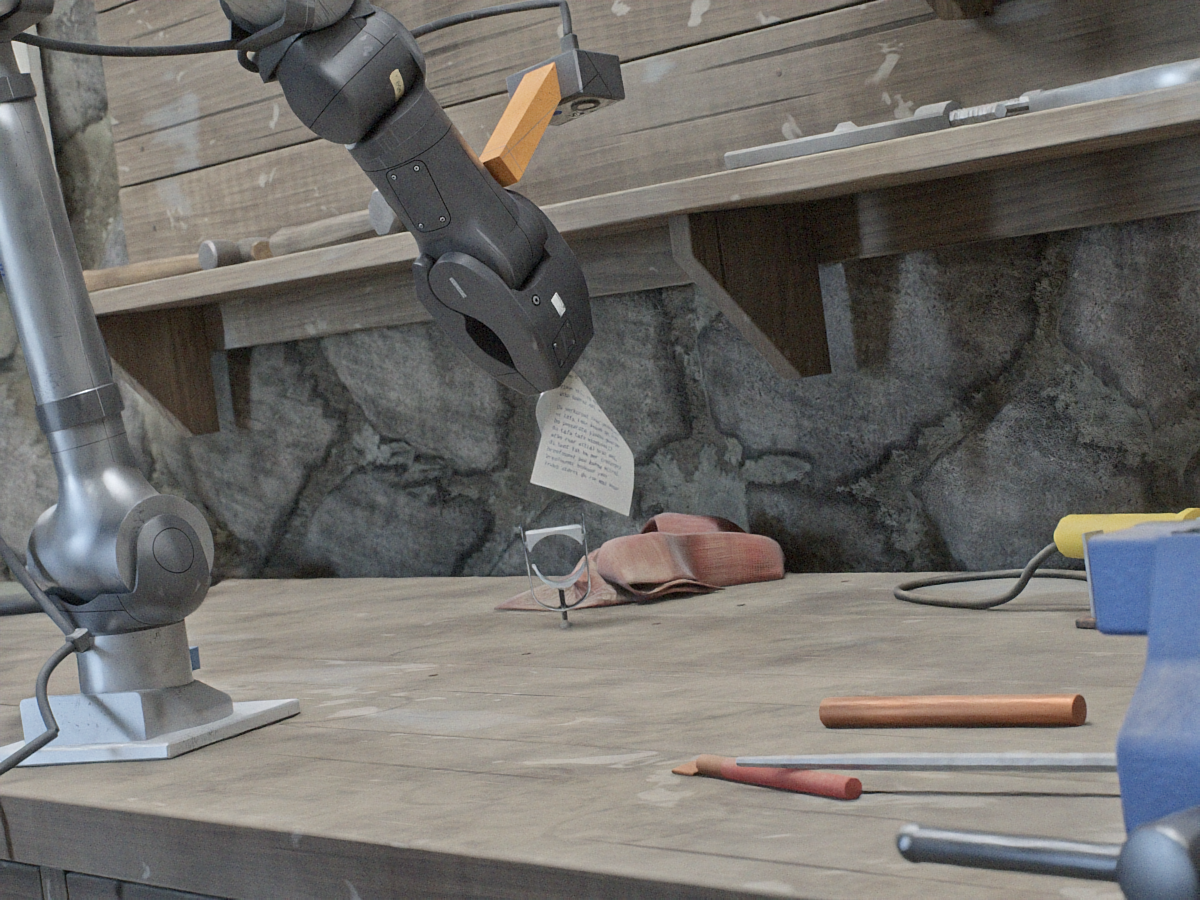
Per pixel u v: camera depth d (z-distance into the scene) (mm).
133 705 1499
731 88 1988
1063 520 1562
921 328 1911
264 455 2622
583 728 1393
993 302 1858
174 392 2598
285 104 2463
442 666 1737
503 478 2356
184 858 1296
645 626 1810
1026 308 1847
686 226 1863
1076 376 1831
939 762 1086
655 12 2043
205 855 1279
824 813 1083
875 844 1010
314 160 2438
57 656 1524
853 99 1890
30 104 1521
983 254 1857
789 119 1944
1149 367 1749
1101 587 779
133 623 1520
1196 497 1744
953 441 1921
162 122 2640
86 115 2842
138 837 1330
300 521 2629
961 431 1915
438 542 2412
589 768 1266
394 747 1414
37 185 1515
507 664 1705
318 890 1202
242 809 1281
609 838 1090
